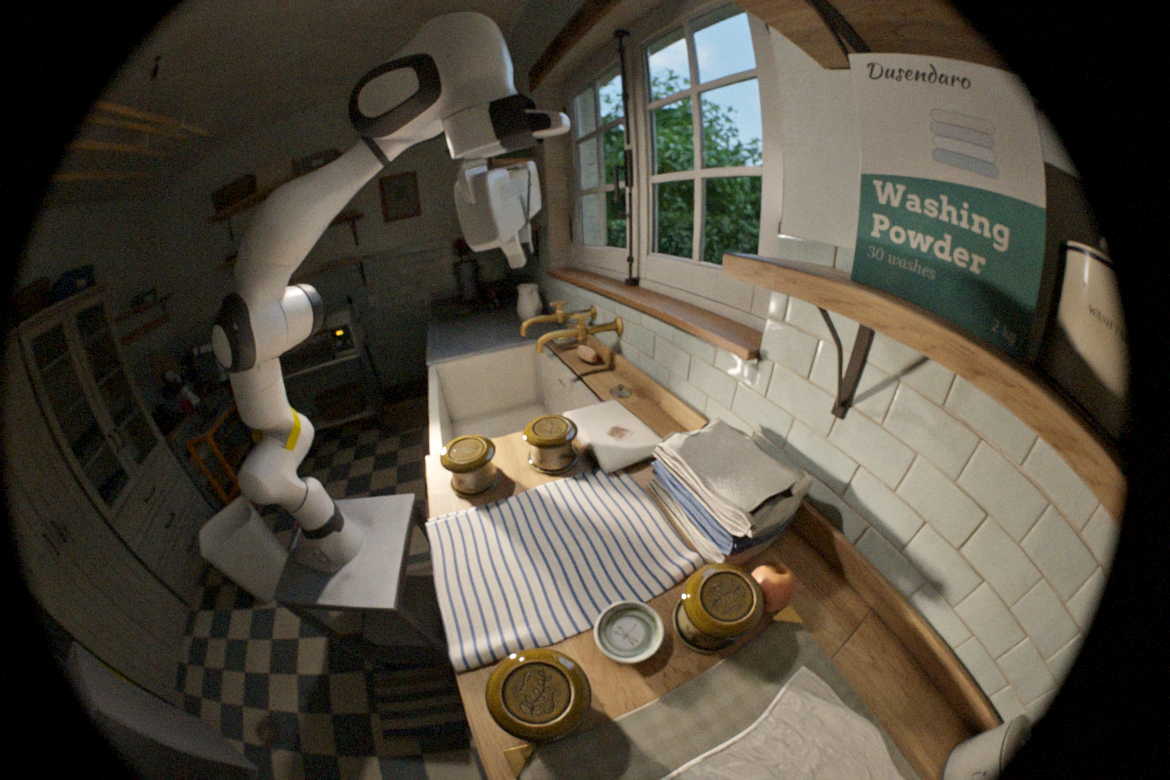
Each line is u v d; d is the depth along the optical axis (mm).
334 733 609
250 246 248
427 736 706
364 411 2290
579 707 244
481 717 280
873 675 216
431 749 661
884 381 306
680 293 840
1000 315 75
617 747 239
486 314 1825
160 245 930
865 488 357
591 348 1134
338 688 794
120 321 659
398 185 1801
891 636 252
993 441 143
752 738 211
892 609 269
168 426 1096
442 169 1865
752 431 595
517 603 431
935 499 233
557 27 631
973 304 99
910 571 262
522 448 757
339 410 2176
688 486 491
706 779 179
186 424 1261
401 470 2014
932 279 131
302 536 612
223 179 1050
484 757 231
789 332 454
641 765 214
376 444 2274
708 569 377
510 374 1401
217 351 270
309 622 611
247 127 864
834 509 420
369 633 807
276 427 491
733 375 614
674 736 241
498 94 200
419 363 2611
